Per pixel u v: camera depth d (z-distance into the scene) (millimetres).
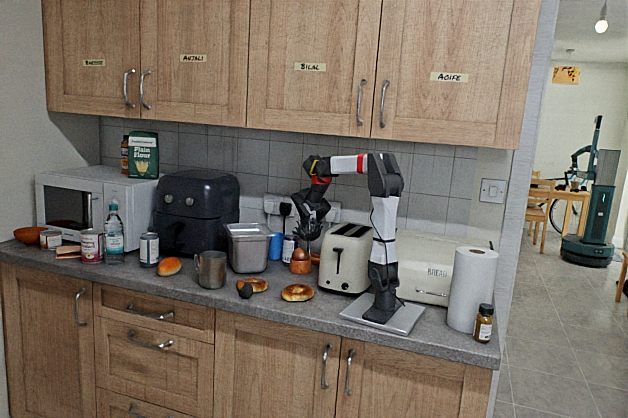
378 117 1490
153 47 1714
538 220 5558
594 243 5175
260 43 1577
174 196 1737
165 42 1703
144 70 1743
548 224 6778
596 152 5361
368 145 1832
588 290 4419
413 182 1799
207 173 1881
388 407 1375
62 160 2069
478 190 1734
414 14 1411
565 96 6449
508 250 1722
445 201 1772
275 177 1986
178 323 1576
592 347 3273
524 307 3908
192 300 1482
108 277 1580
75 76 1861
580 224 5582
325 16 1499
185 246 1762
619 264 5341
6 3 1742
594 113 6371
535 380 2803
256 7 1560
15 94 1821
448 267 1504
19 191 1889
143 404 1681
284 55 1565
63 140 2061
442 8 1383
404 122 1467
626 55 5523
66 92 1890
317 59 1531
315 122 1561
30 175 1928
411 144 1778
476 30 1363
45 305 1769
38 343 1817
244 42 1595
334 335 1383
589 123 6410
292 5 1528
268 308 1398
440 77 1416
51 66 1882
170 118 1742
